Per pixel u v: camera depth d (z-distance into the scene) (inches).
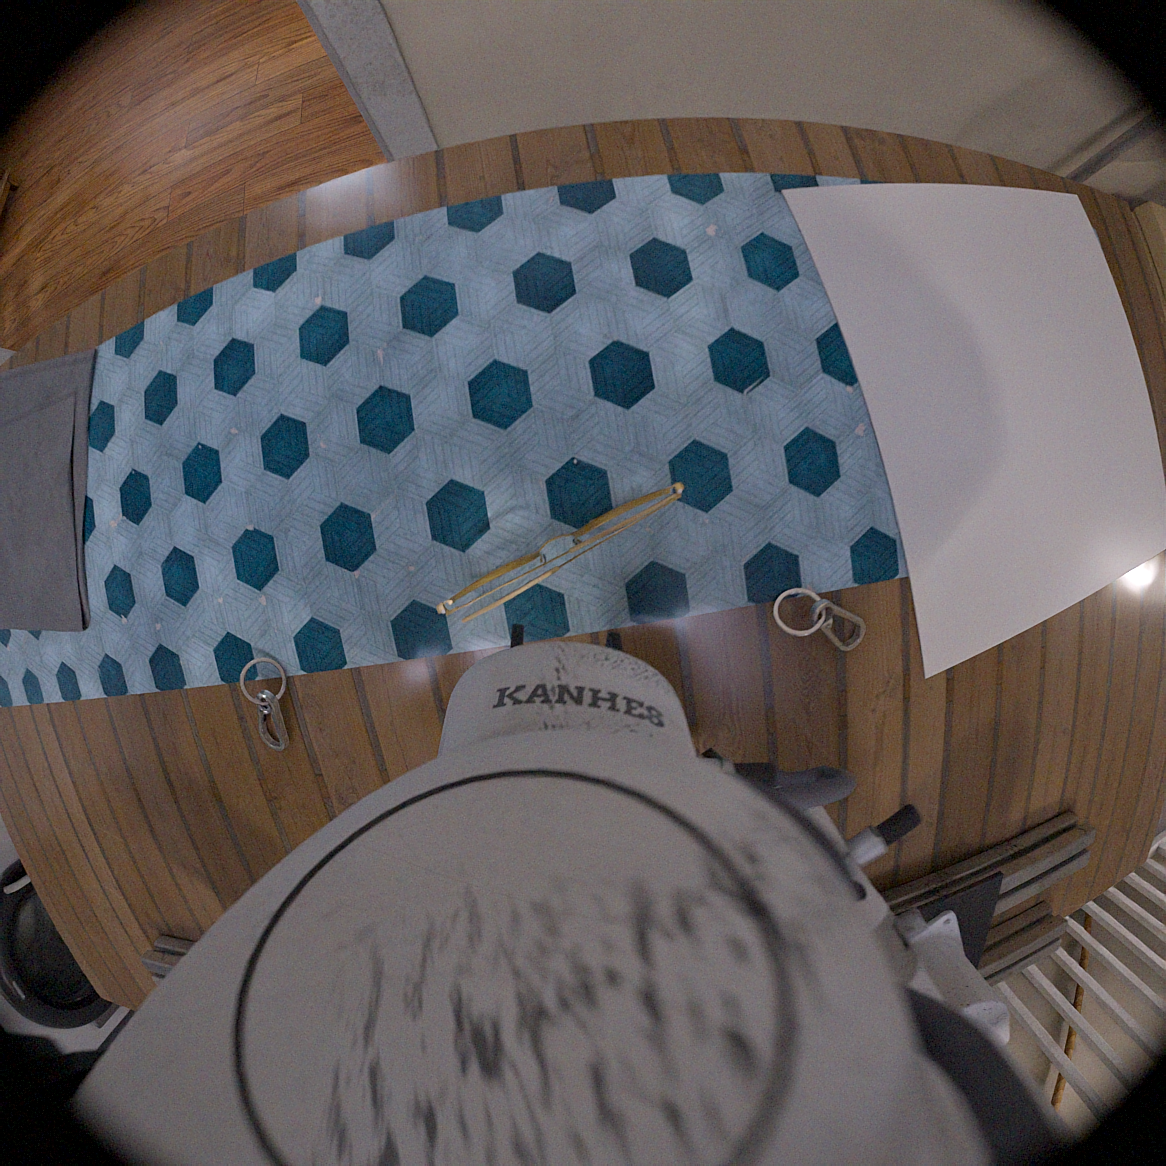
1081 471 11.12
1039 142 15.40
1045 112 12.87
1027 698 12.01
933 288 10.56
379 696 11.80
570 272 10.65
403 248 10.51
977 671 11.87
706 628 11.65
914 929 4.83
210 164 34.22
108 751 12.05
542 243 10.55
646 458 11.17
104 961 13.39
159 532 11.24
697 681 11.80
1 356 21.13
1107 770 12.45
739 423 11.09
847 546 11.42
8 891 21.88
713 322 10.81
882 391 10.92
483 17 10.81
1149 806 12.80
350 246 10.46
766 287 10.69
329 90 33.61
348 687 11.77
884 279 10.56
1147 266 10.22
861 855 5.57
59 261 34.58
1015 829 12.57
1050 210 10.07
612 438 11.12
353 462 11.12
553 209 10.44
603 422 11.08
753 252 10.58
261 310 10.61
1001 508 11.25
